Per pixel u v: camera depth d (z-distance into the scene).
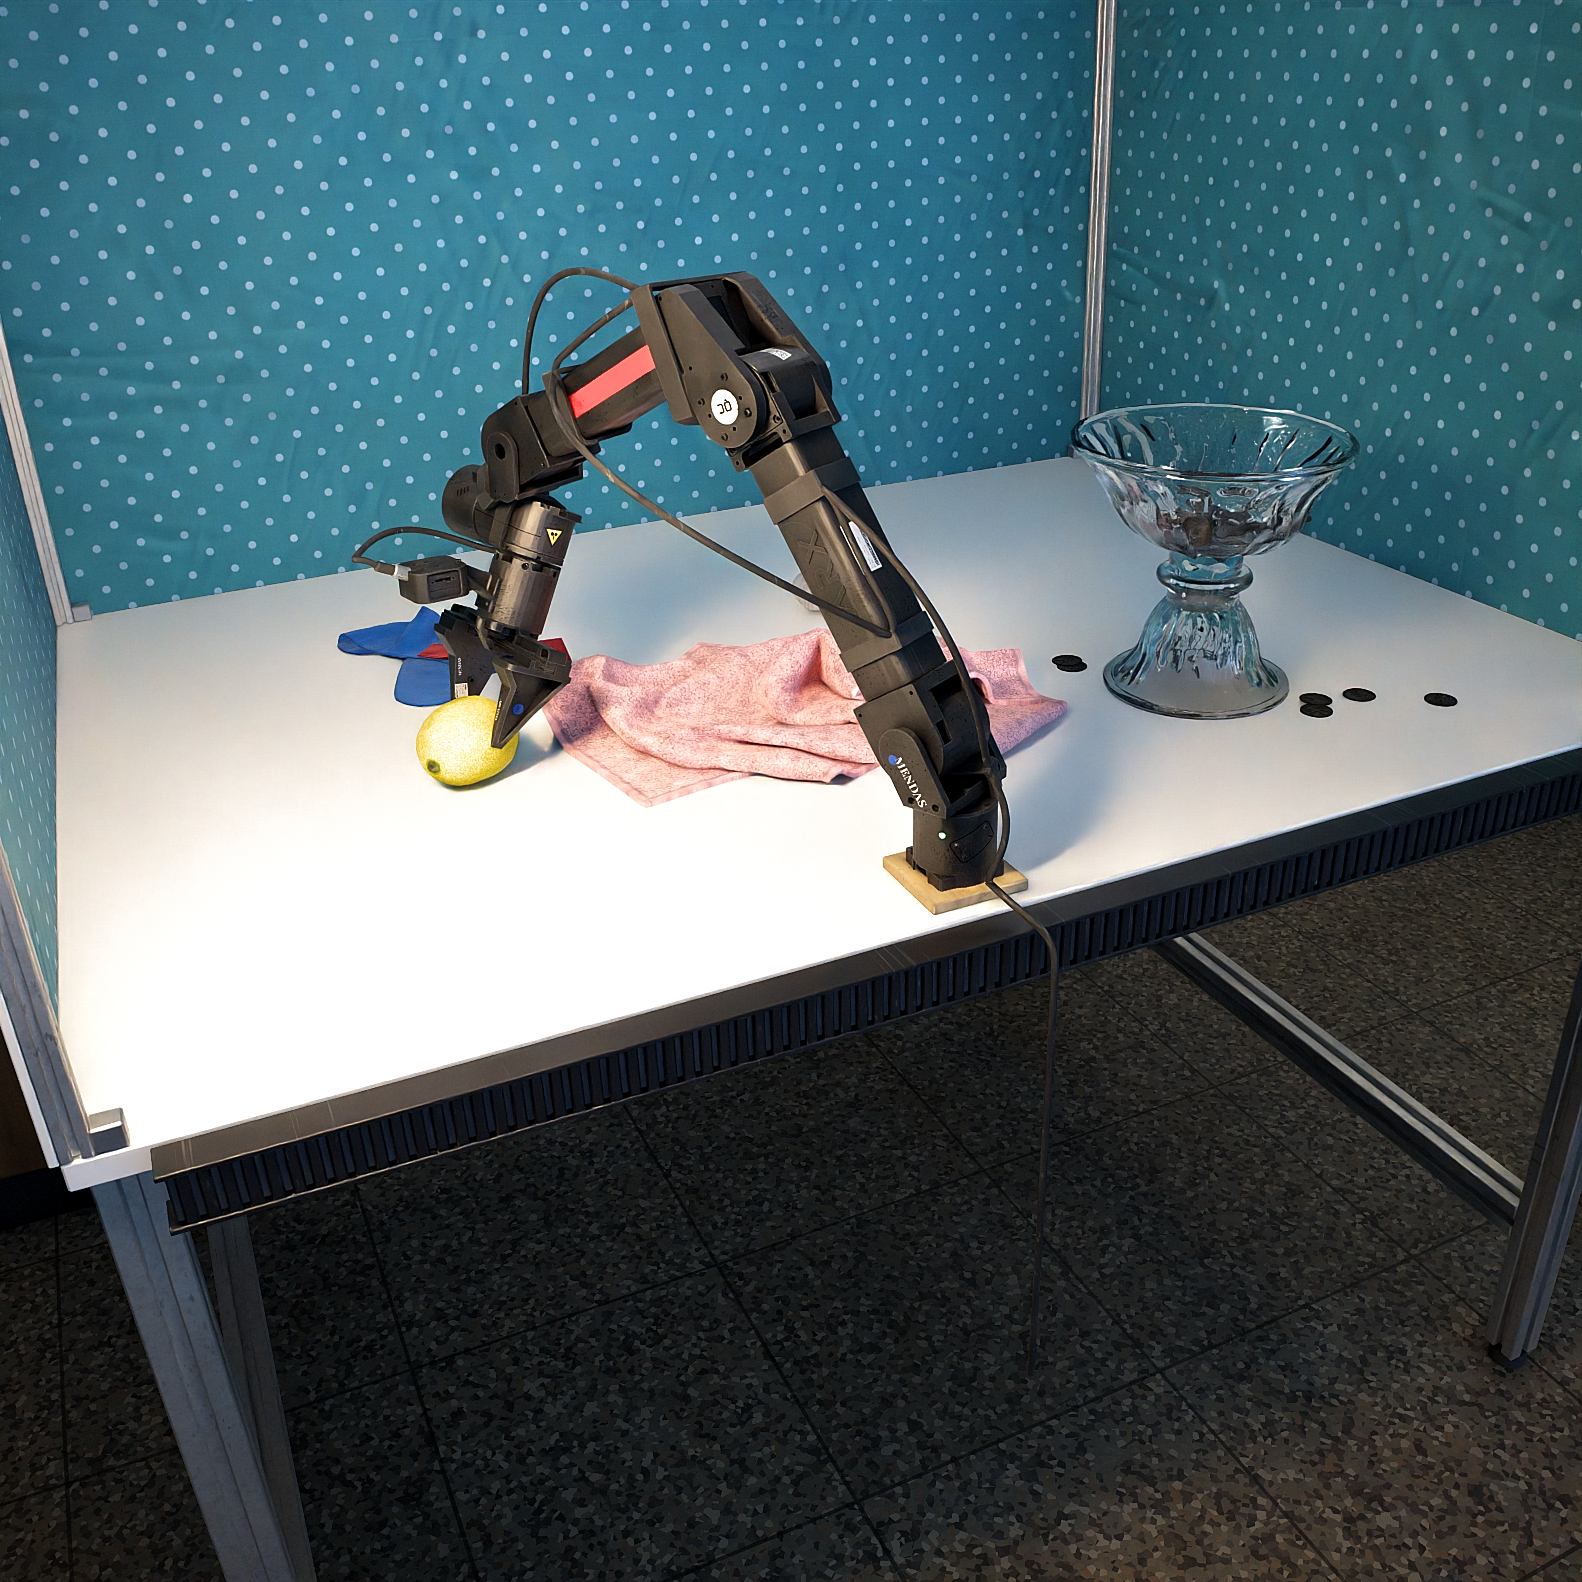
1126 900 1.075
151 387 1.644
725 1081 2.273
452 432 1.803
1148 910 1.088
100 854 1.188
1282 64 1.671
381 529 1.815
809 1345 1.804
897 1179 2.063
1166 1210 1.986
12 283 1.546
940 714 1.029
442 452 1.808
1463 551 1.592
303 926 1.078
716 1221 2.002
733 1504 1.605
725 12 1.733
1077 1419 1.688
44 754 1.269
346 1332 1.844
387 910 1.094
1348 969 2.474
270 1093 0.904
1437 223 1.525
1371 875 1.173
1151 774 1.246
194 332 1.640
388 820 1.223
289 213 1.631
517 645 1.234
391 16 1.592
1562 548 1.474
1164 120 1.877
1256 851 1.131
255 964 1.035
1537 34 1.364
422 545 1.844
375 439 1.769
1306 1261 1.891
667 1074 0.964
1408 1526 1.540
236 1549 1.029
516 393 1.816
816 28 1.783
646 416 1.895
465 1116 0.914
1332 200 1.650
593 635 1.587
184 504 1.709
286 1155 0.872
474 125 1.672
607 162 1.749
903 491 2.040
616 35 1.695
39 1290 1.918
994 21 1.870
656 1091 0.964
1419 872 2.745
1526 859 2.771
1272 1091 2.199
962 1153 2.106
